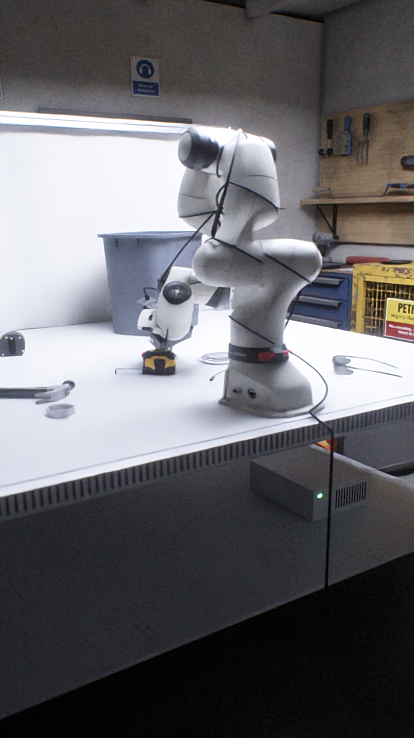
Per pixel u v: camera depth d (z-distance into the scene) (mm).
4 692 1159
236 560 1589
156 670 1502
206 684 1455
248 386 1316
